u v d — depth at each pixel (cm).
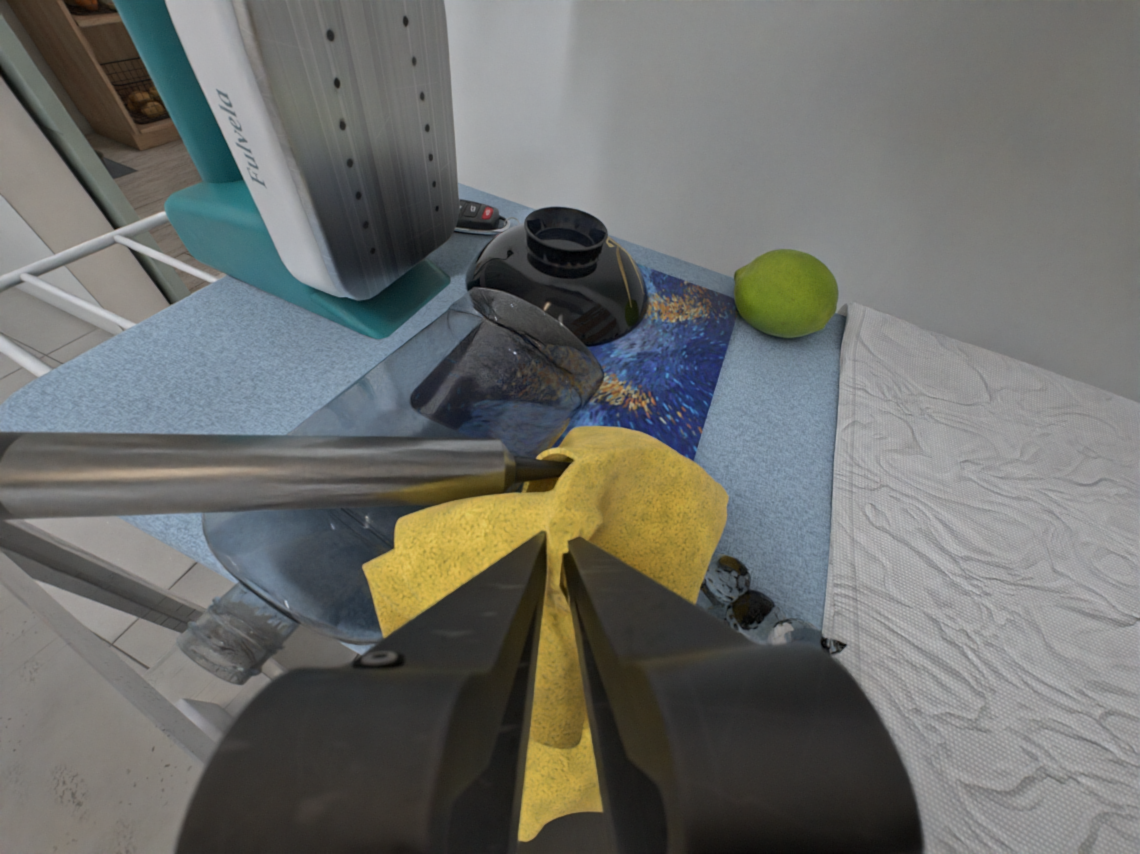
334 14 15.8
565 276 26.6
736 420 25.6
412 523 12.8
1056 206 30.5
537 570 9.1
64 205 107.5
